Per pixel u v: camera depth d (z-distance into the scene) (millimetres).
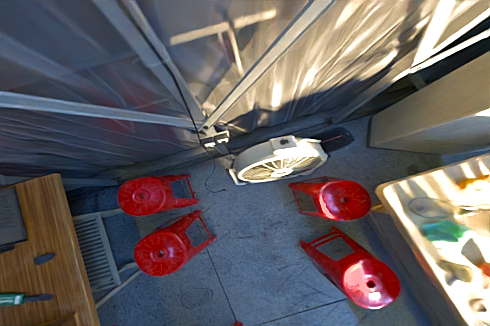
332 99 1509
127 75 1638
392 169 1373
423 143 1127
